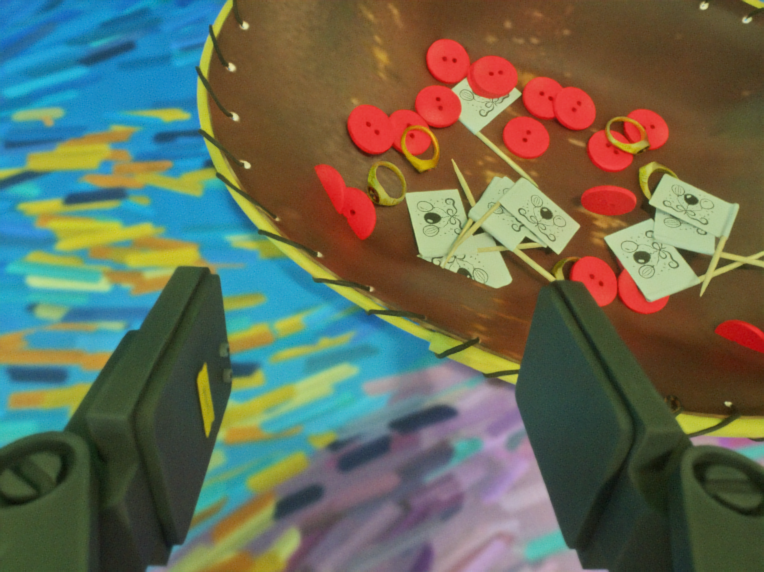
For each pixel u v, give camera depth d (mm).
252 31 216
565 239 238
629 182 259
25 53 248
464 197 246
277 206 192
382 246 225
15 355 203
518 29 269
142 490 70
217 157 189
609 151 260
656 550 69
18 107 238
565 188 254
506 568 197
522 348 188
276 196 195
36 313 209
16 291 211
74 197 227
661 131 267
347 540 194
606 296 231
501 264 231
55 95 242
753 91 260
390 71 255
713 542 57
